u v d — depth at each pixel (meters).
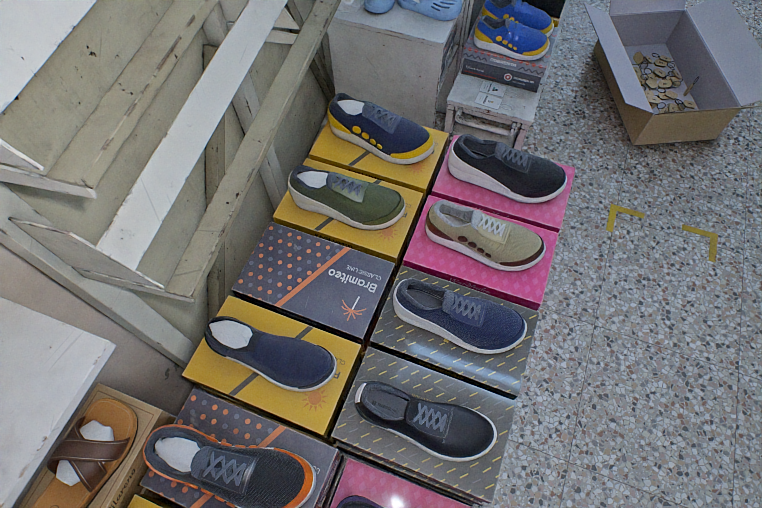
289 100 0.811
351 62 1.482
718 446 1.281
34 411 0.548
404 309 1.012
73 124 0.682
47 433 0.537
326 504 1.103
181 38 0.501
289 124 1.443
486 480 0.926
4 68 0.401
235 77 0.757
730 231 1.581
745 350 1.398
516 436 1.300
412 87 1.478
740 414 1.317
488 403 0.992
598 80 1.905
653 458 1.270
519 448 1.286
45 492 0.847
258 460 0.863
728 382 1.357
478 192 1.233
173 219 0.972
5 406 0.551
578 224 1.602
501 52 1.429
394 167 1.274
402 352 1.044
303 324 1.076
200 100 0.704
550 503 1.225
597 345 1.412
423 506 1.013
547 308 1.467
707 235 1.575
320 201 1.154
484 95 1.494
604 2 2.122
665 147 1.746
